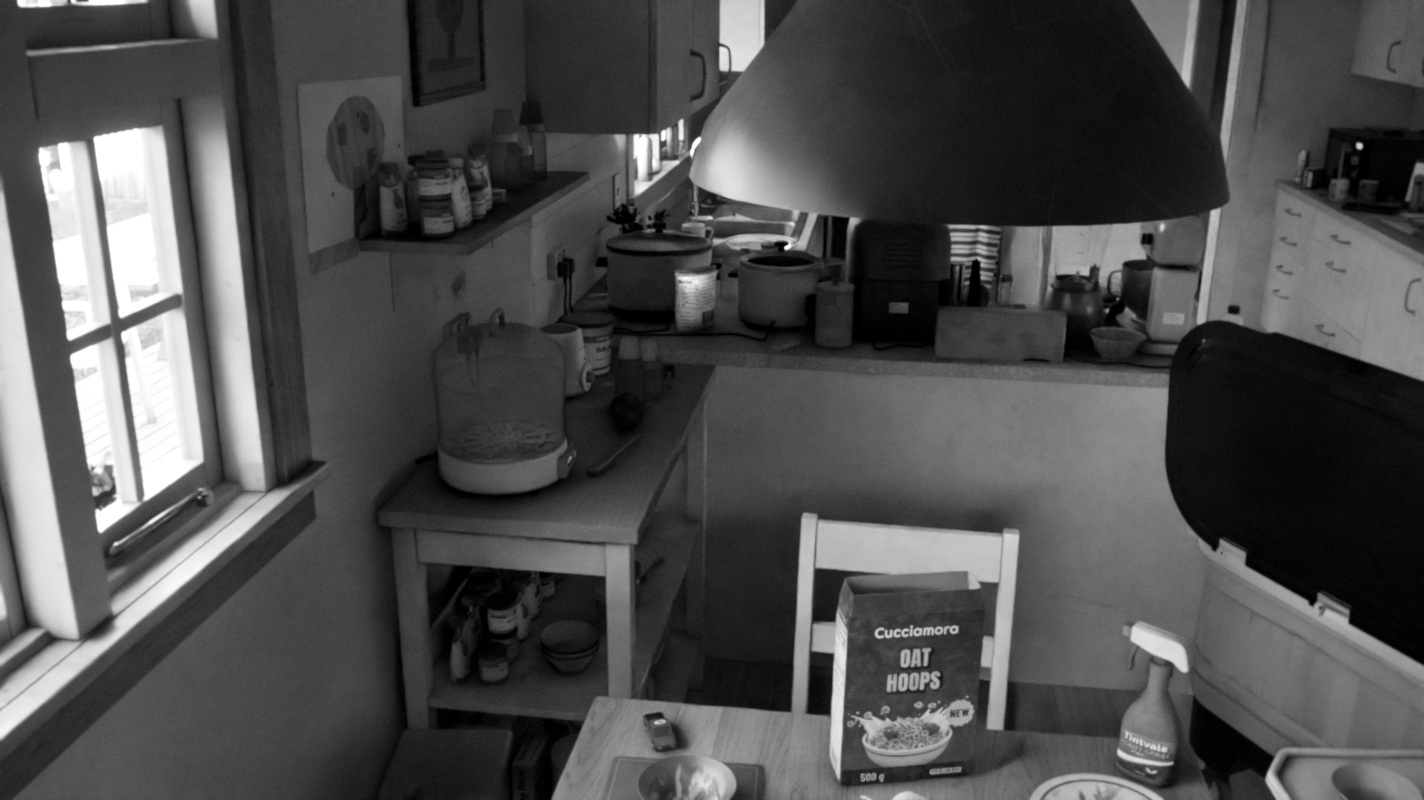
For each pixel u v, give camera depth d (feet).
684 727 6.049
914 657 5.442
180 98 5.494
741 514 10.959
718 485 10.903
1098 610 10.768
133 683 4.924
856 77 2.279
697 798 5.418
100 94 4.591
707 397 10.662
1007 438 10.401
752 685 11.012
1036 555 10.690
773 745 5.911
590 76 9.918
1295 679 8.195
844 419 10.550
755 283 10.951
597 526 7.121
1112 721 10.495
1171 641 5.434
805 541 7.268
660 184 15.987
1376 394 6.955
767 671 11.241
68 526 4.545
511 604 8.064
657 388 9.555
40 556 4.547
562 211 11.302
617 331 10.919
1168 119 2.290
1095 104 2.215
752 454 10.767
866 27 2.314
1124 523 10.488
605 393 9.426
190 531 5.624
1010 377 10.127
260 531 5.760
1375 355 16.172
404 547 7.417
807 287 10.949
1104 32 2.294
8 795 4.199
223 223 5.652
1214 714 8.995
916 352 10.452
